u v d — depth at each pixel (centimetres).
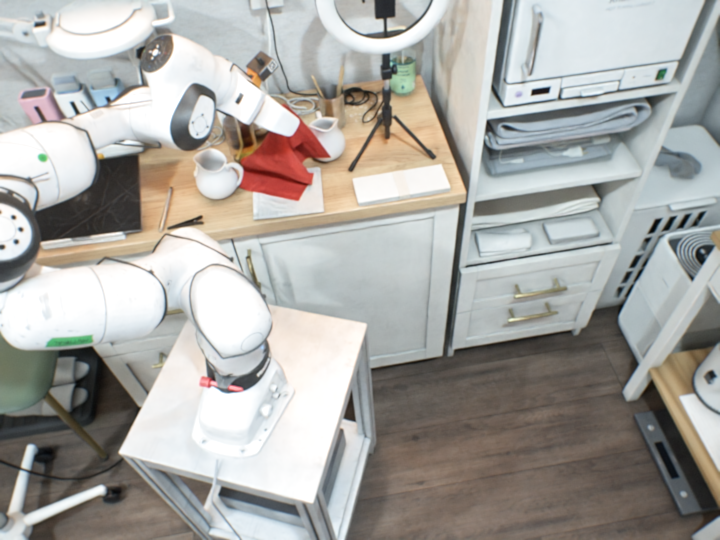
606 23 111.5
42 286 76.8
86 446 189.0
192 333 132.3
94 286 80.1
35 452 181.8
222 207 132.6
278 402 120.1
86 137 87.8
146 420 120.1
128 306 82.5
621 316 202.9
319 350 128.1
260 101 106.2
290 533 156.0
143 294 84.2
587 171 147.5
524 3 105.7
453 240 147.9
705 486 169.7
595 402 189.9
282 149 126.3
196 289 92.1
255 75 112.2
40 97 134.8
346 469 165.6
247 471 112.7
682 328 156.6
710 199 167.5
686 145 180.5
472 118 129.2
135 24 114.5
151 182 138.7
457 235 160.4
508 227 170.4
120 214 127.8
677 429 180.2
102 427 192.7
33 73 142.4
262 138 146.5
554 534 166.6
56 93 135.5
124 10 115.9
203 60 99.5
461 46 128.8
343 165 139.1
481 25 113.6
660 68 121.9
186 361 128.0
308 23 143.9
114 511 176.2
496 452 181.6
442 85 150.6
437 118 161.8
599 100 126.7
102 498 178.7
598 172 147.1
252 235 134.9
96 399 197.9
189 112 98.1
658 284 177.2
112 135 101.7
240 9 138.6
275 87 156.0
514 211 170.3
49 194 82.2
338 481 163.7
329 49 150.1
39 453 183.6
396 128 146.4
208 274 92.9
